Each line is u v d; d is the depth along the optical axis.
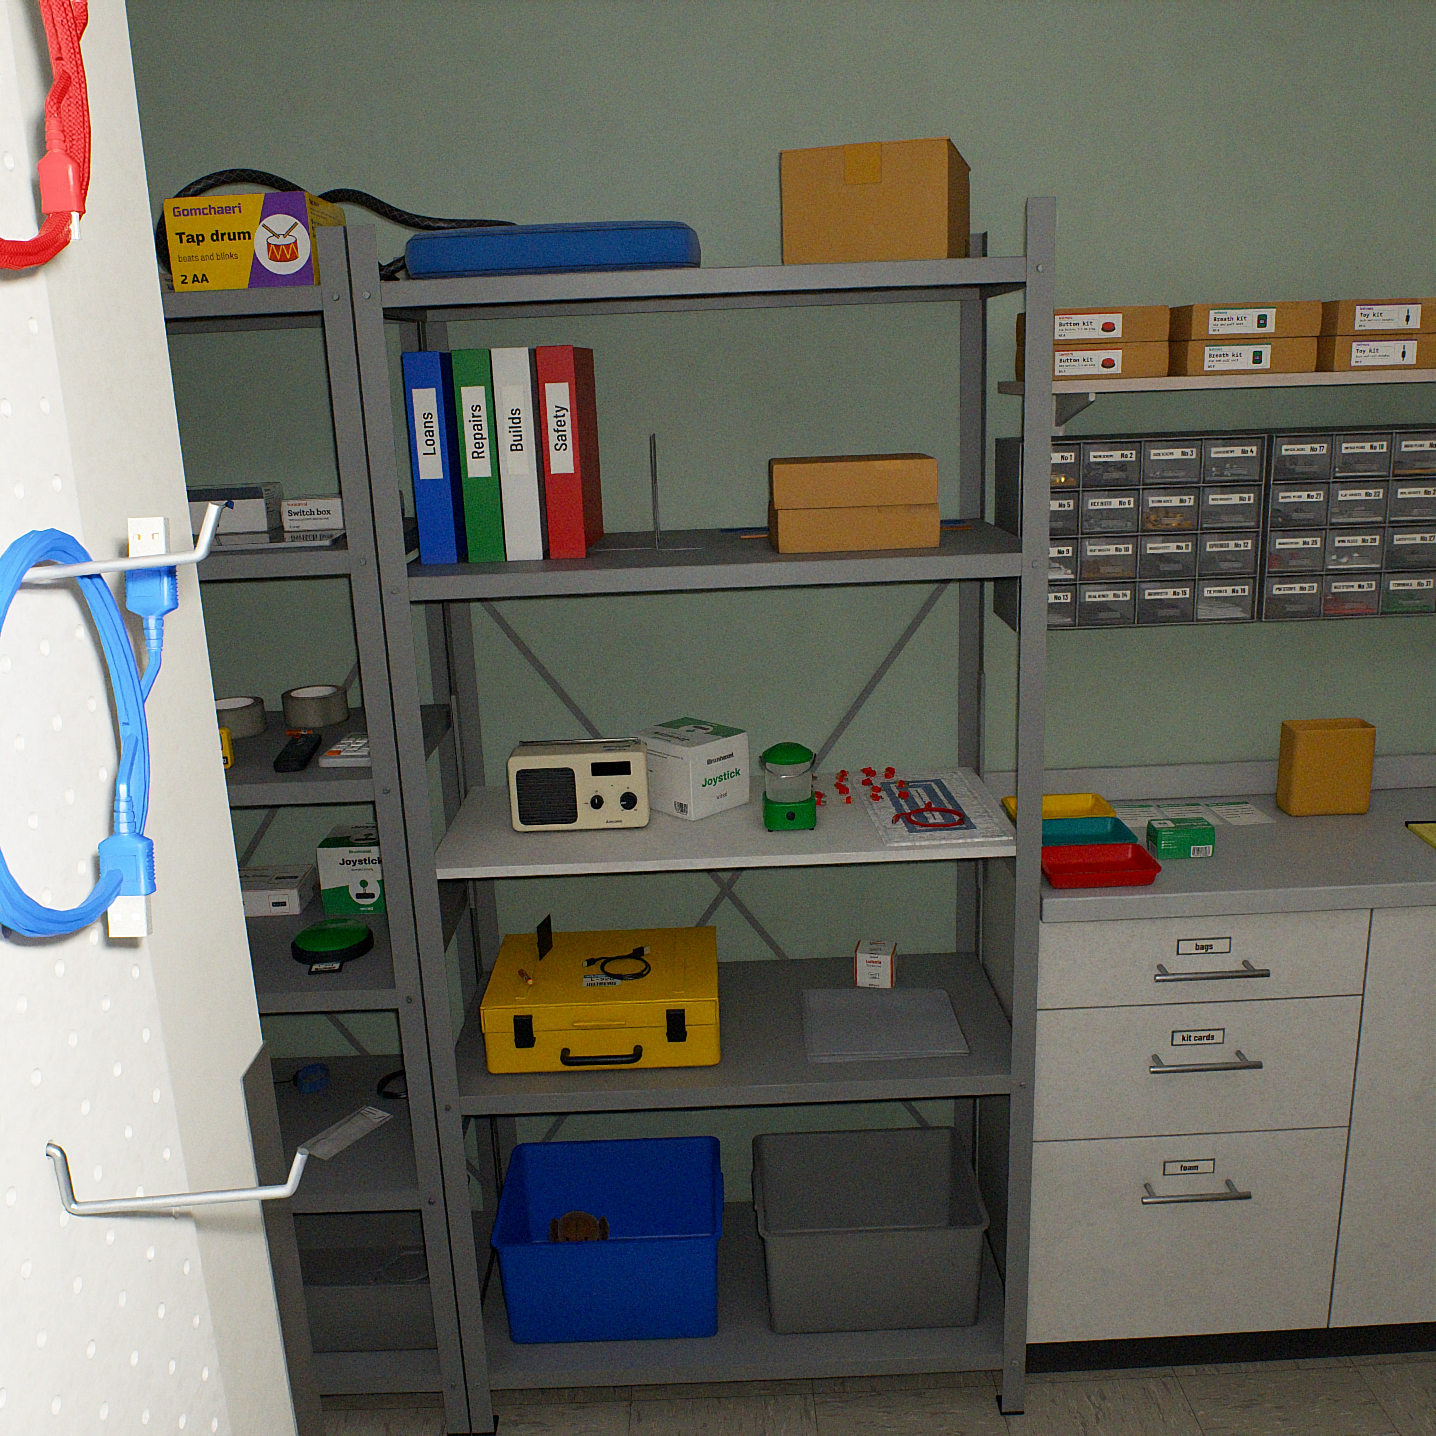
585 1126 2.468
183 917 0.585
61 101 0.373
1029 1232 2.026
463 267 1.696
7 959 0.394
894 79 2.018
